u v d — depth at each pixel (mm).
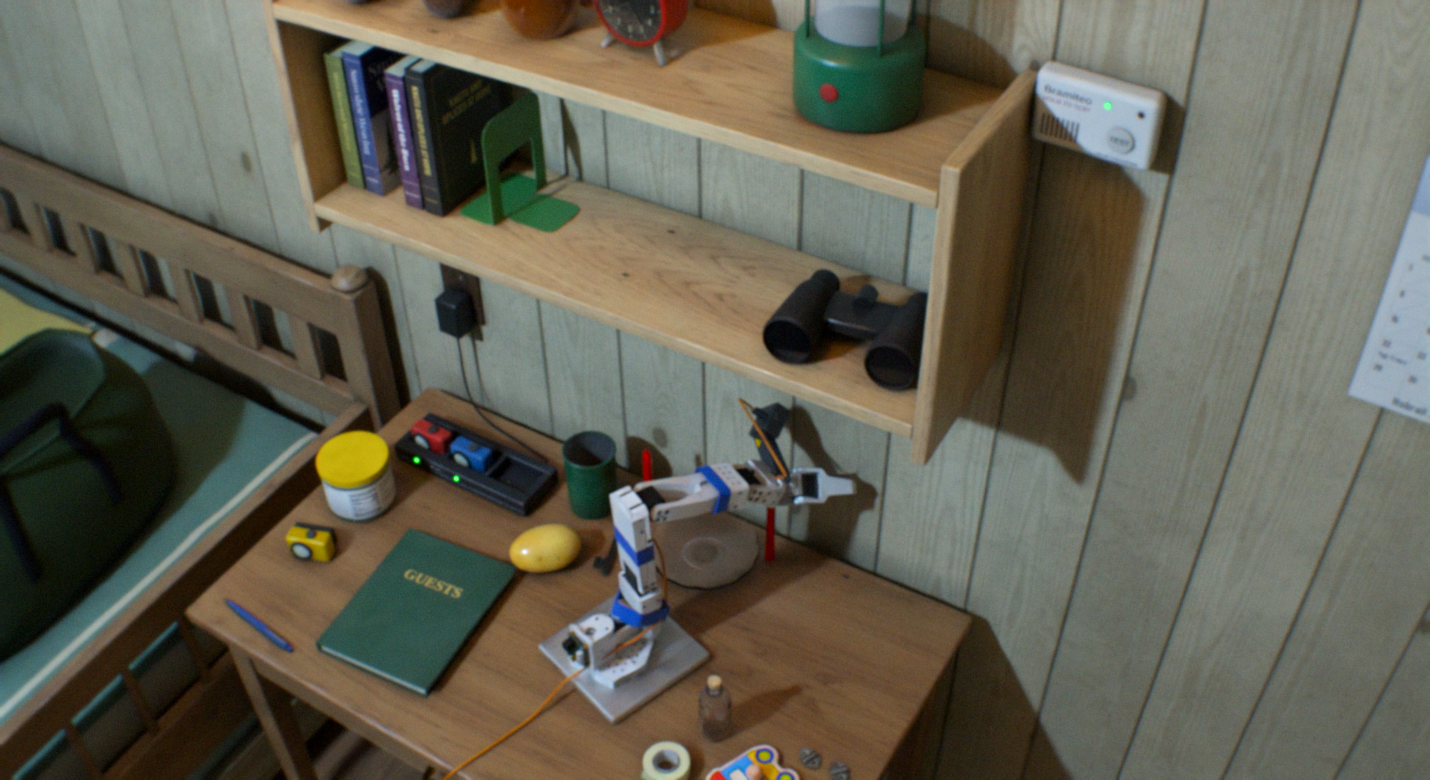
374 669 1729
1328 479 1400
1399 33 1093
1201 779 1779
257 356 2325
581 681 1711
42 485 1922
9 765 1710
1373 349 1280
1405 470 1340
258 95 2001
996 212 1325
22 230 2713
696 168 1629
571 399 2023
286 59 1583
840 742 1652
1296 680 1587
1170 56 1229
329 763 2494
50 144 2440
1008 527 1700
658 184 1677
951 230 1219
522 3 1390
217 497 2228
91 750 1949
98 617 2028
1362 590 1457
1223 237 1309
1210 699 1683
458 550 1871
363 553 1894
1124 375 1472
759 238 1636
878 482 1779
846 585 1841
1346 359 1307
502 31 1453
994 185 1287
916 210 1494
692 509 1619
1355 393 1318
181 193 2279
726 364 1479
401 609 1792
